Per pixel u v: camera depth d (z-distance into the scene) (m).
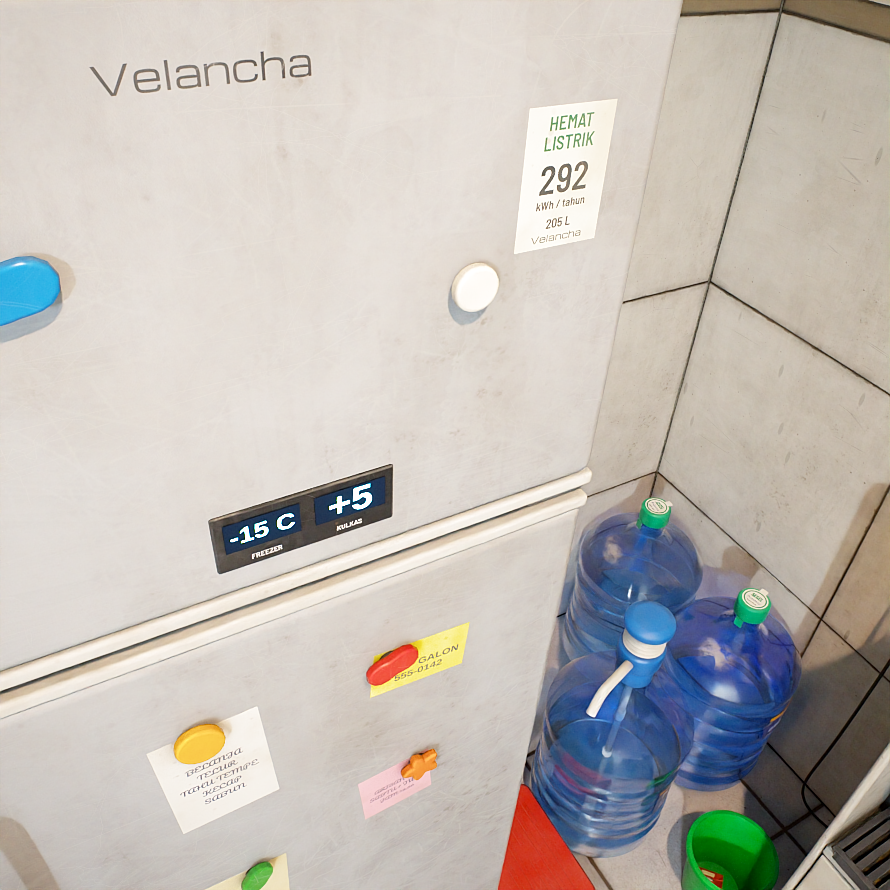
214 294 0.407
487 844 1.017
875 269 1.296
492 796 0.936
